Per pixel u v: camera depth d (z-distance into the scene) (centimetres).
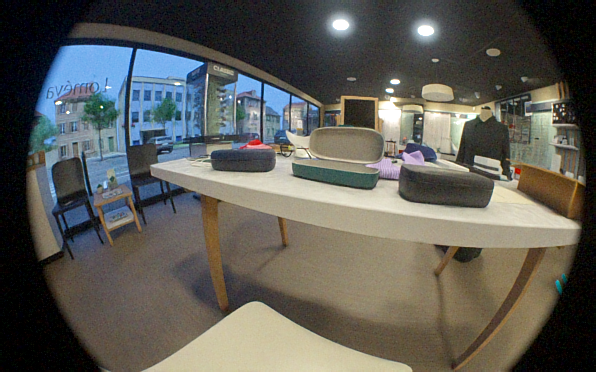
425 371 25.5
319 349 21.4
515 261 57.8
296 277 91.3
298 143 61.2
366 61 270.1
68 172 51.2
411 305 63.0
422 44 161.4
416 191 18.6
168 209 162.3
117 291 43.9
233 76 179.7
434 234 15.5
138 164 135.7
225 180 27.6
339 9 128.6
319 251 117.0
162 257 87.4
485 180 14.8
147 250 88.9
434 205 18.0
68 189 50.8
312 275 93.3
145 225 120.3
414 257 101.6
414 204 18.6
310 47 234.8
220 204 190.9
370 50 222.9
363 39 191.6
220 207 182.6
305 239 132.0
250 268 95.8
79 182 64.4
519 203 15.0
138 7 49.9
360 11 126.5
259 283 84.3
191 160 51.8
